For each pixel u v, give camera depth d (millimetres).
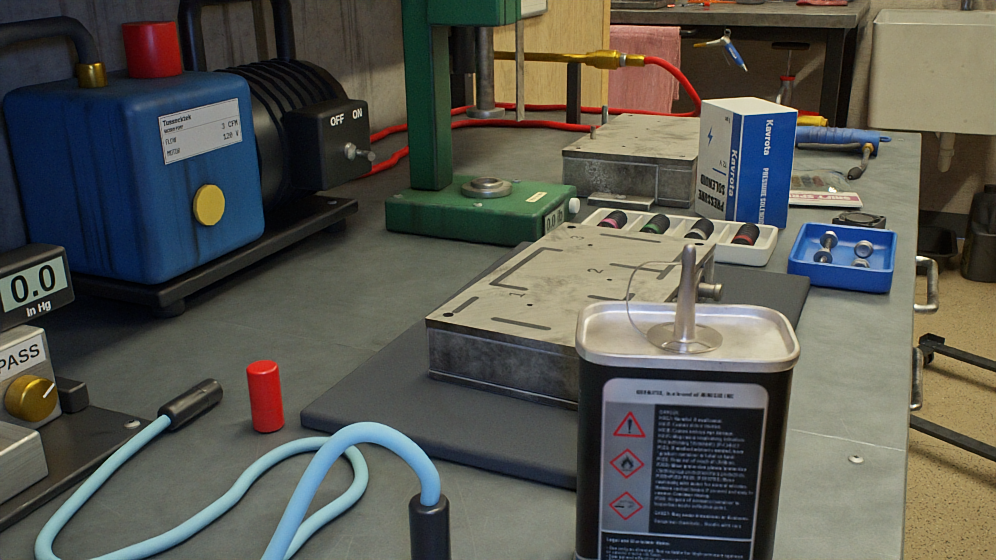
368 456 441
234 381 519
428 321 484
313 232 735
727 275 638
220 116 612
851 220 742
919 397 861
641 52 2964
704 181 791
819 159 1000
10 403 437
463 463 432
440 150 779
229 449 450
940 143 3258
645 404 300
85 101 555
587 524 322
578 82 1171
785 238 744
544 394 466
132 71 617
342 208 769
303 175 695
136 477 427
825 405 481
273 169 678
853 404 482
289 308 620
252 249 668
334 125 690
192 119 588
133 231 571
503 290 520
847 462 429
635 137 908
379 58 1132
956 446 2008
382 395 479
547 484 416
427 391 482
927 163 3509
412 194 778
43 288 466
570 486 410
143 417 481
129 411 488
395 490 414
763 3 3203
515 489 413
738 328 321
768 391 293
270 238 689
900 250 712
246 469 423
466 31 1195
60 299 477
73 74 721
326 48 1027
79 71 575
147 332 586
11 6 664
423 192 784
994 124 2855
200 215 601
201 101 594
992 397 2340
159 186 570
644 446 305
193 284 614
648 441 304
